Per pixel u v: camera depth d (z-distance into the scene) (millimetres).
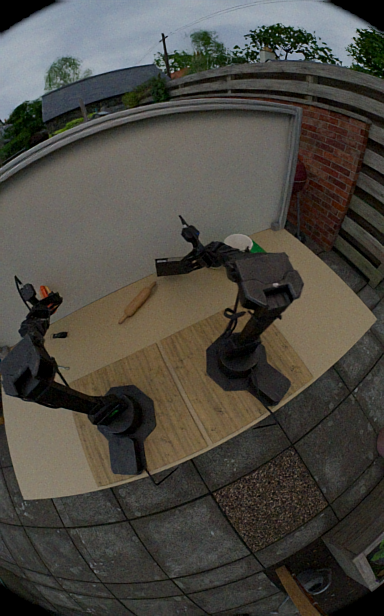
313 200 1803
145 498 949
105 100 6183
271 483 943
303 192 1867
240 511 858
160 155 559
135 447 509
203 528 805
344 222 1676
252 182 794
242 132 586
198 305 829
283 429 1143
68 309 847
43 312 538
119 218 671
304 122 1277
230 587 436
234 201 840
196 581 504
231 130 568
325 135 1189
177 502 930
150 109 400
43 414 611
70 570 429
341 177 1335
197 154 606
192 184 696
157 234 802
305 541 610
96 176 518
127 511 886
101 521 819
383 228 1265
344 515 652
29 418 597
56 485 453
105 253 749
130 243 773
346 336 683
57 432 573
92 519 821
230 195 806
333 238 1831
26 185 410
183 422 582
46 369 270
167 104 399
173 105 408
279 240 1015
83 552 607
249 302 300
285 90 1207
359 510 597
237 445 1121
